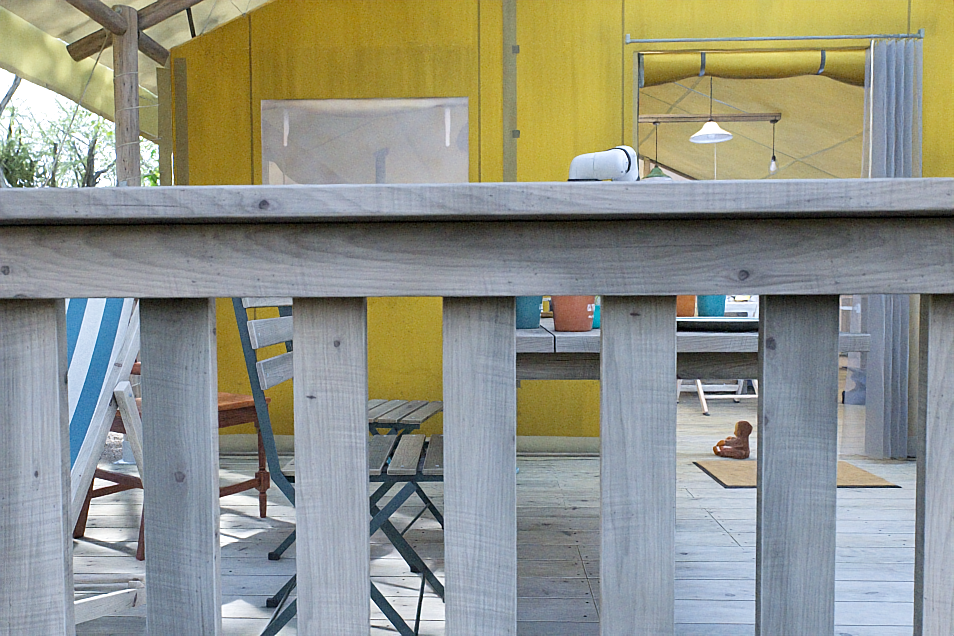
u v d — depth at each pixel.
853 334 1.267
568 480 3.128
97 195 0.614
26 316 0.704
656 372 0.683
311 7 3.587
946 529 0.679
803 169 8.610
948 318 0.671
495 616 0.699
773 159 7.226
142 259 0.656
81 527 2.419
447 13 3.556
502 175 3.578
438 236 0.645
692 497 2.857
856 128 6.854
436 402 2.418
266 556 2.229
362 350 0.693
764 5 3.492
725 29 3.509
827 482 0.681
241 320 1.458
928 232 0.629
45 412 0.707
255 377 1.463
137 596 1.618
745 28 3.505
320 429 0.697
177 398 0.701
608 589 0.693
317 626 0.706
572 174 2.077
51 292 0.660
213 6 3.553
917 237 0.629
